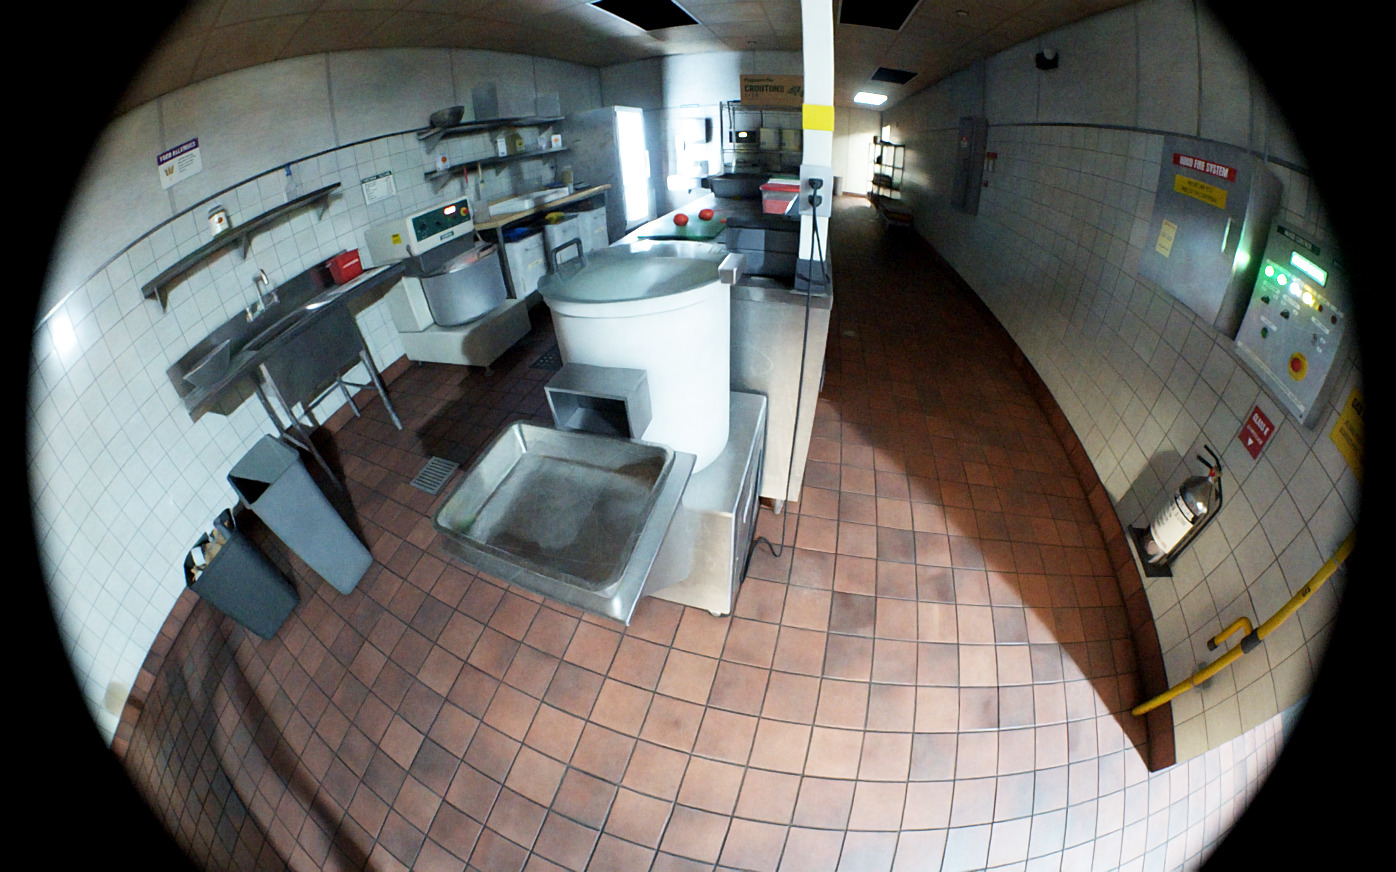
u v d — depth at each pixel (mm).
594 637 1163
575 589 497
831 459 1747
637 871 584
